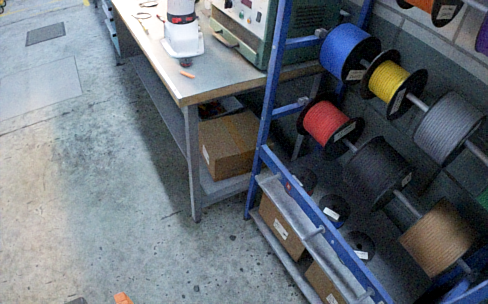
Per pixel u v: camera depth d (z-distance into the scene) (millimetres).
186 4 1072
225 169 1584
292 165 1431
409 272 1072
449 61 814
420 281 1044
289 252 1422
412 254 795
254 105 2081
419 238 752
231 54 1172
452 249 682
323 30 954
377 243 1162
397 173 834
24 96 2340
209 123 1674
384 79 755
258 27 992
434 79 886
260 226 1530
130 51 2234
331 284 1154
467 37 731
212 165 1565
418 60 916
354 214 1258
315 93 1370
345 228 1207
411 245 781
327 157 1078
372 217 1251
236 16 1091
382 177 850
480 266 726
